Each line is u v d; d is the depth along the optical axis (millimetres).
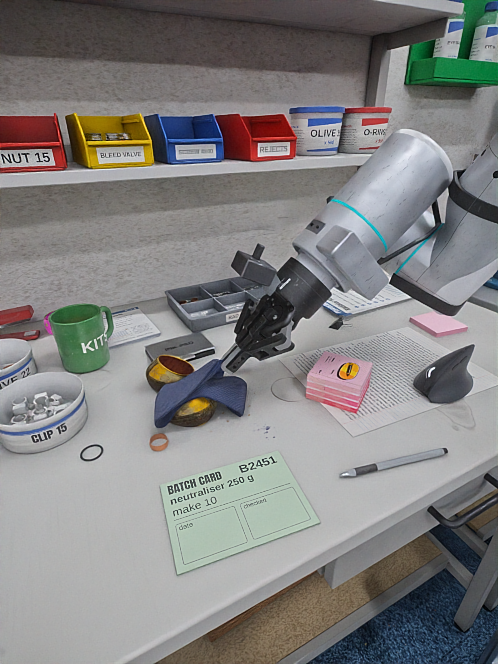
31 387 545
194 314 822
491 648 849
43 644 297
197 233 902
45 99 670
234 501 407
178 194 844
